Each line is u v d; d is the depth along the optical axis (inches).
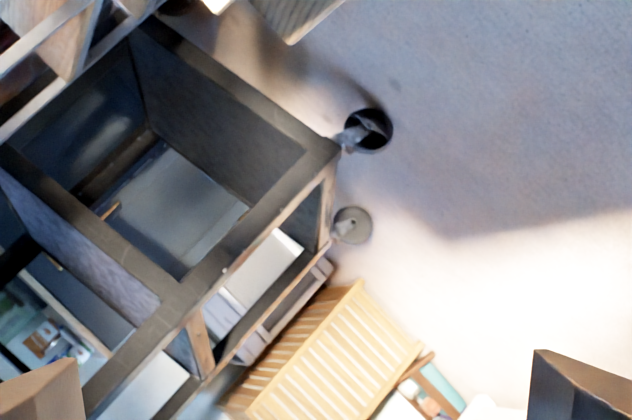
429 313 109.88
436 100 74.60
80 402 4.04
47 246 95.59
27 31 71.64
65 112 105.35
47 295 101.52
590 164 67.08
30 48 56.52
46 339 111.95
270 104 81.00
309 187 78.46
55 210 75.70
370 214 100.13
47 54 72.55
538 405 3.92
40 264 101.91
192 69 83.81
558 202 73.59
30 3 66.24
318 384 112.36
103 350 103.14
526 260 84.19
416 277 104.44
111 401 70.23
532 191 74.97
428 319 111.54
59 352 112.54
